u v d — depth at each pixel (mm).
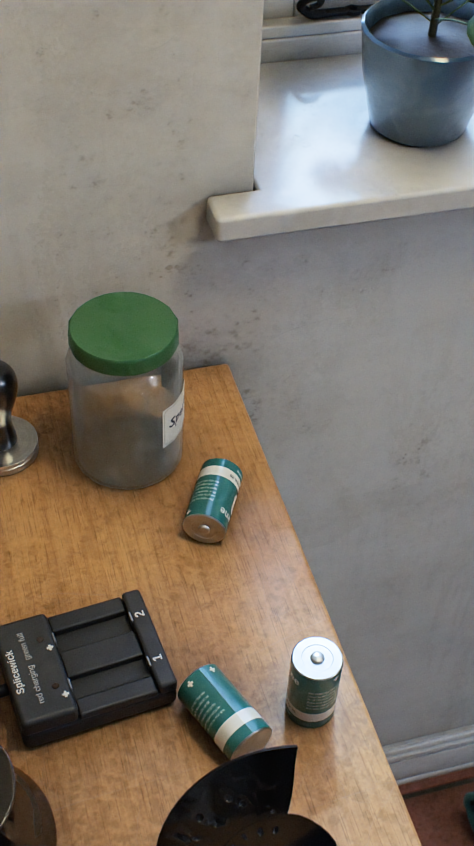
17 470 933
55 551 882
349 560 1321
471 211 1003
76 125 842
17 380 901
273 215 903
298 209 907
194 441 968
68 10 780
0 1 763
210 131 876
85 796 746
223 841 645
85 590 858
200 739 777
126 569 873
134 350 841
